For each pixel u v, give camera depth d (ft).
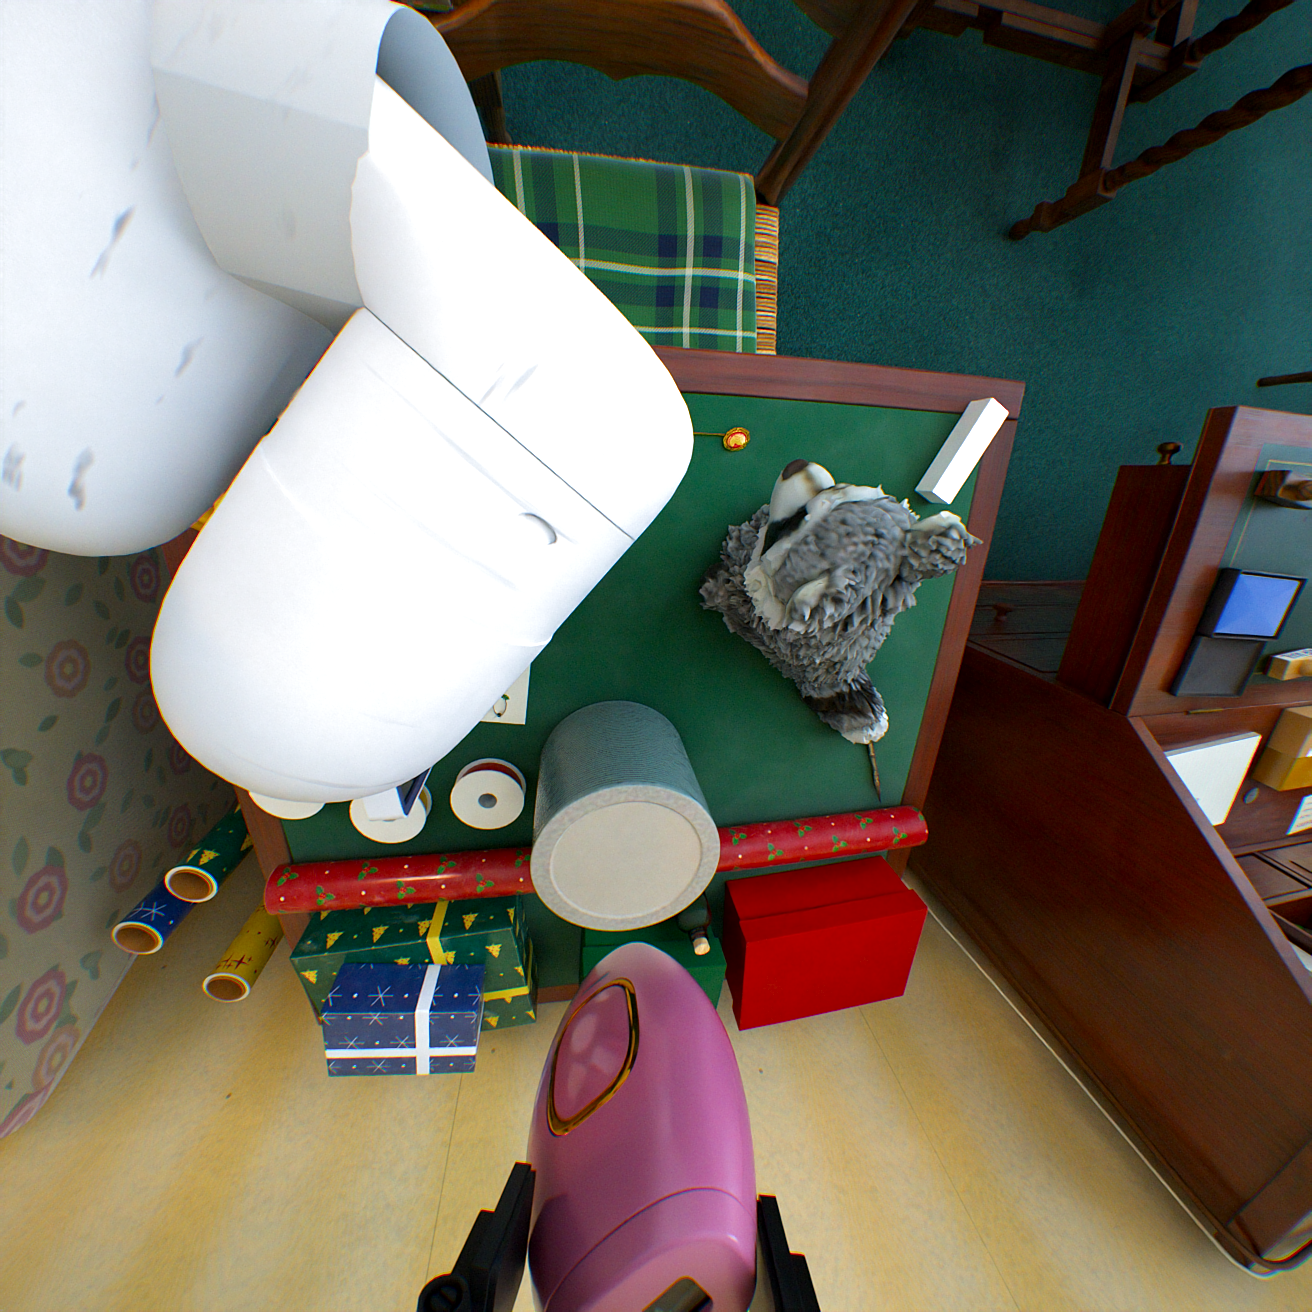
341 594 0.334
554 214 1.555
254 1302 1.211
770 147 2.922
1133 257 3.476
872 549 0.811
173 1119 1.590
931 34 2.827
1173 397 3.919
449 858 1.553
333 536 0.325
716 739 1.647
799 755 1.725
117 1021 1.882
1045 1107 1.699
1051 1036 1.943
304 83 0.250
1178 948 1.448
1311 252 3.672
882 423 1.378
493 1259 0.369
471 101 0.372
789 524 0.921
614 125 2.770
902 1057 1.883
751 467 1.364
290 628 0.337
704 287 1.691
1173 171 3.306
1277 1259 1.281
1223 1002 1.325
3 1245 1.256
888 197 3.112
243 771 0.381
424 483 0.321
